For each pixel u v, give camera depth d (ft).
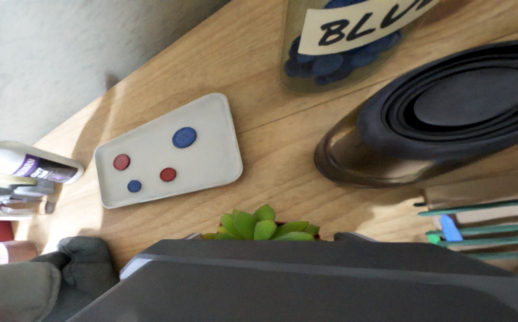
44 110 0.999
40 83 0.835
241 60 0.596
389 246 0.167
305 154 0.522
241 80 0.598
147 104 0.783
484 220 0.341
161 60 0.742
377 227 0.456
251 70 0.583
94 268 0.739
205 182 0.655
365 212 0.465
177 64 0.708
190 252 0.222
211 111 0.637
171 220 0.743
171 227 0.744
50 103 0.957
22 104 0.938
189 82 0.686
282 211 0.554
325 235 0.506
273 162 0.561
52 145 1.143
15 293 0.519
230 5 0.607
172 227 0.742
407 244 0.166
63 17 0.608
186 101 0.695
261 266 0.169
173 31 0.698
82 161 1.006
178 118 0.690
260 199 0.582
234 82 0.609
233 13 0.603
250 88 0.586
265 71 0.564
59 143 1.106
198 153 0.665
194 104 0.635
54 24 0.623
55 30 0.641
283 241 0.217
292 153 0.537
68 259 0.811
